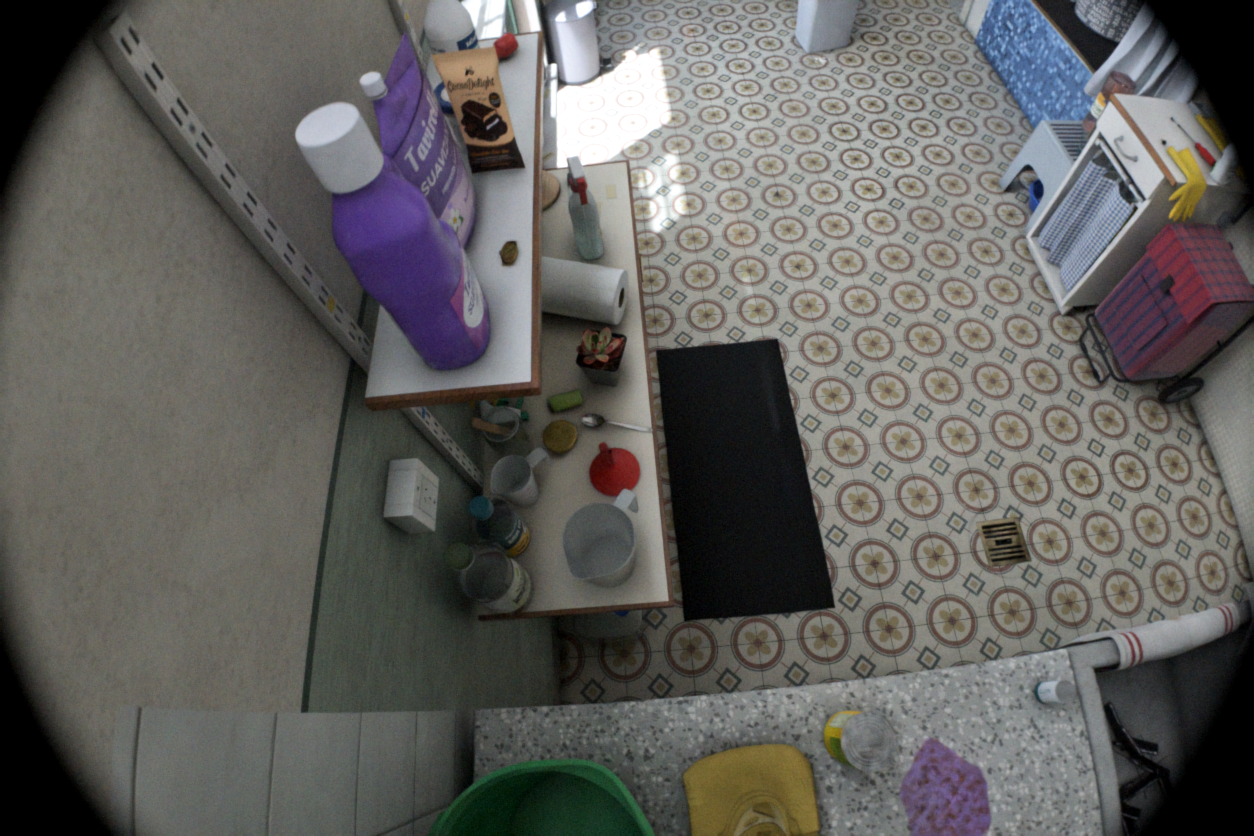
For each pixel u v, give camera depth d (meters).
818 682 1.629
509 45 0.897
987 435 1.921
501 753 0.839
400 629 0.708
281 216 0.531
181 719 0.349
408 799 0.661
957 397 1.993
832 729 0.778
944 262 2.260
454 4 0.723
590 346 1.066
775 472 1.920
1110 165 1.724
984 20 2.803
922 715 0.815
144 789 0.302
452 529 0.933
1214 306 1.434
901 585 1.729
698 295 2.274
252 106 0.486
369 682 0.615
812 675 1.639
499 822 0.739
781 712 0.836
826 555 1.790
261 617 0.452
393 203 0.456
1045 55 2.397
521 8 2.511
